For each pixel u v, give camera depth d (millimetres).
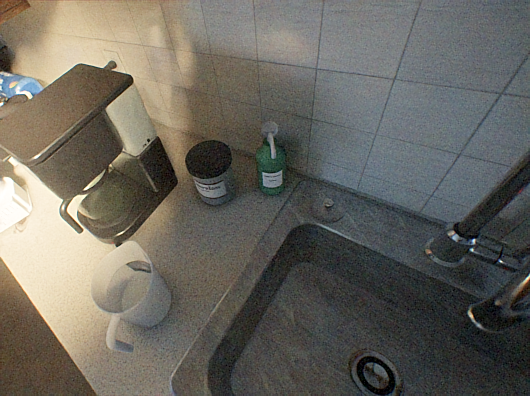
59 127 468
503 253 408
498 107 347
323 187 625
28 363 1468
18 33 1206
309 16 411
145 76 808
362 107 459
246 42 511
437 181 467
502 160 385
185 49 625
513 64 312
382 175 529
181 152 829
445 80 362
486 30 306
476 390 490
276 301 665
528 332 421
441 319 526
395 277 532
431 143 429
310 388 552
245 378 590
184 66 668
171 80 741
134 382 495
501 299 225
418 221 527
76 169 495
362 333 583
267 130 526
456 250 438
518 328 428
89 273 658
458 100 368
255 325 632
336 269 644
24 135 484
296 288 670
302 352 591
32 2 926
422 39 347
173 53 660
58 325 600
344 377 548
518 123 345
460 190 453
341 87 457
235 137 740
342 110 485
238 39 518
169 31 617
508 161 381
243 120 671
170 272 604
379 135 475
